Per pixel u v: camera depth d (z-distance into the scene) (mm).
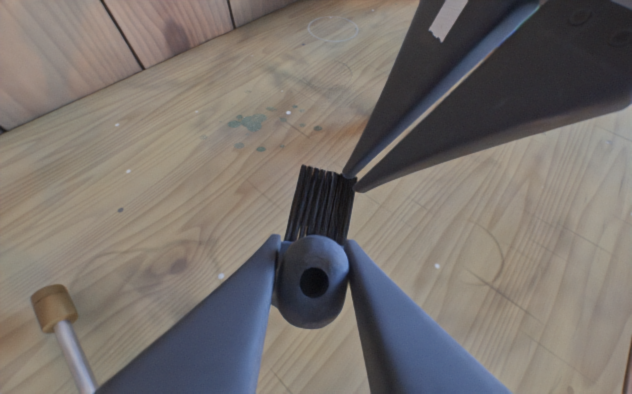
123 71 339
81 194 246
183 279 206
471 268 217
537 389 174
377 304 66
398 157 104
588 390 174
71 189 249
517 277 214
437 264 218
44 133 287
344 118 312
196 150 279
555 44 73
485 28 86
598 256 226
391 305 66
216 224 233
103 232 226
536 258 223
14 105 281
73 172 259
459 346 56
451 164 277
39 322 170
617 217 247
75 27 281
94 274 207
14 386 168
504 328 193
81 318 190
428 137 96
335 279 78
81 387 154
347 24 437
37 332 184
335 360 180
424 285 209
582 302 205
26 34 258
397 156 105
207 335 52
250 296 63
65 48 285
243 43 397
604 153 292
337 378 174
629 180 272
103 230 227
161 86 336
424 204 250
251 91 335
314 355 181
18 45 258
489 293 207
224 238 226
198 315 56
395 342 55
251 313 58
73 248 218
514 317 197
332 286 77
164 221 233
